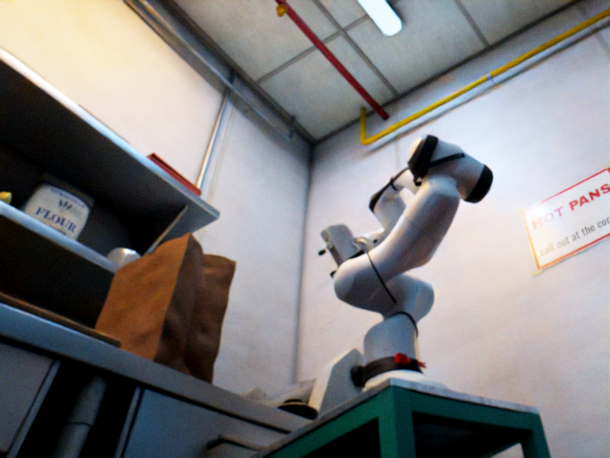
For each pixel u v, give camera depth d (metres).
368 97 2.891
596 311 1.723
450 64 3.052
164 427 0.761
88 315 1.328
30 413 0.616
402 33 2.860
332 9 2.673
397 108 3.036
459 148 1.275
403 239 1.135
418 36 2.896
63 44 1.727
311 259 2.455
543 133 2.421
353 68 2.904
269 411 0.964
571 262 1.899
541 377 1.630
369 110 3.092
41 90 1.312
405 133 2.843
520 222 2.123
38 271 1.189
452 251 2.156
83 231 1.475
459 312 1.933
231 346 1.786
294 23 2.661
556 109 2.494
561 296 1.816
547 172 2.250
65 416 0.669
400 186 1.467
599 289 1.777
